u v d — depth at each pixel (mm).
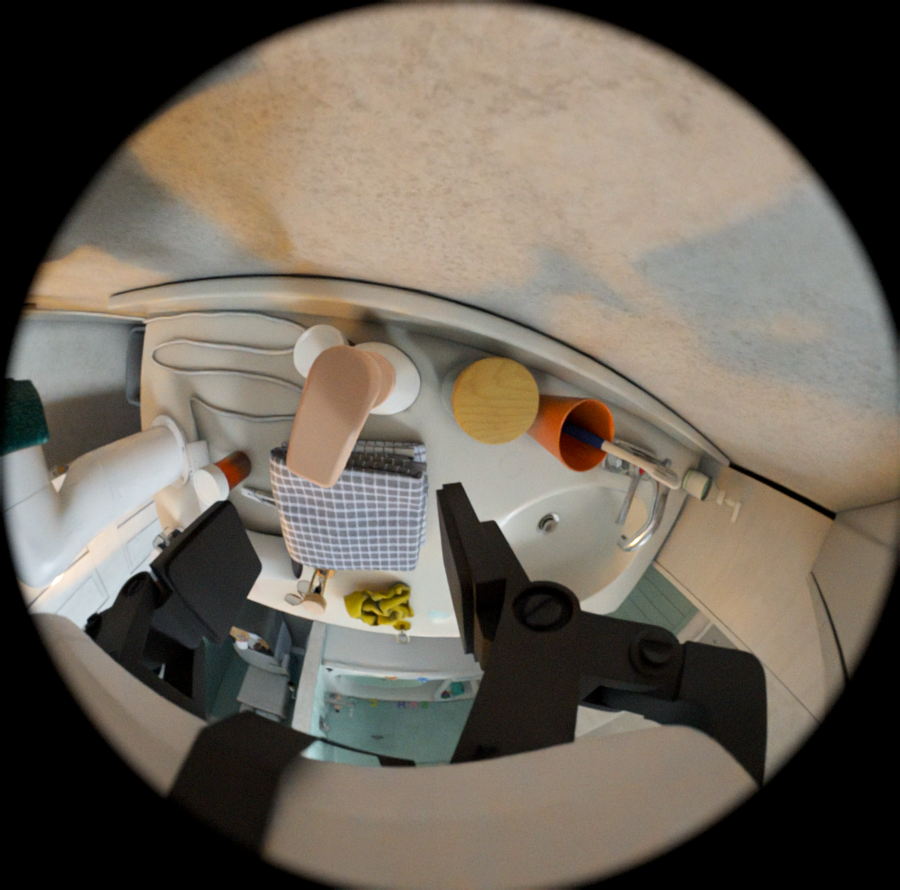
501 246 83
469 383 192
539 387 302
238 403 235
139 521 391
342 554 250
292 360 238
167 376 187
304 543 237
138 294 78
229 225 53
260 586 322
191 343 184
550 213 51
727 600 268
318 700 810
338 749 729
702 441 286
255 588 321
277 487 214
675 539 495
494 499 339
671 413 250
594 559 569
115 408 315
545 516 546
